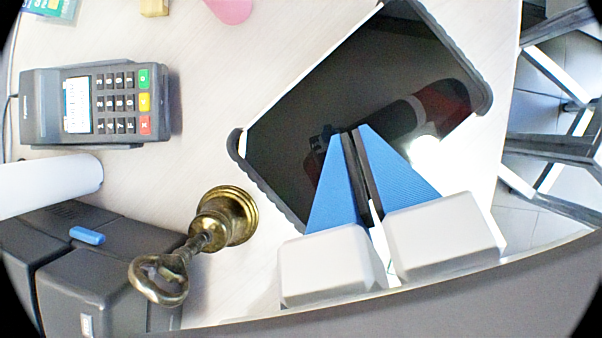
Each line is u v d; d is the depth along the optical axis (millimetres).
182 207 306
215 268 311
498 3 260
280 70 283
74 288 174
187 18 284
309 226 55
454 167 281
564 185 986
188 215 306
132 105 255
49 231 230
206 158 298
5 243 185
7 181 190
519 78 960
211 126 294
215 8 241
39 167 229
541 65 826
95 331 173
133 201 310
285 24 278
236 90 288
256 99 288
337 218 53
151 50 290
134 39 291
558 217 1000
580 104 841
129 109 255
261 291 310
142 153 303
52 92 252
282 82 284
